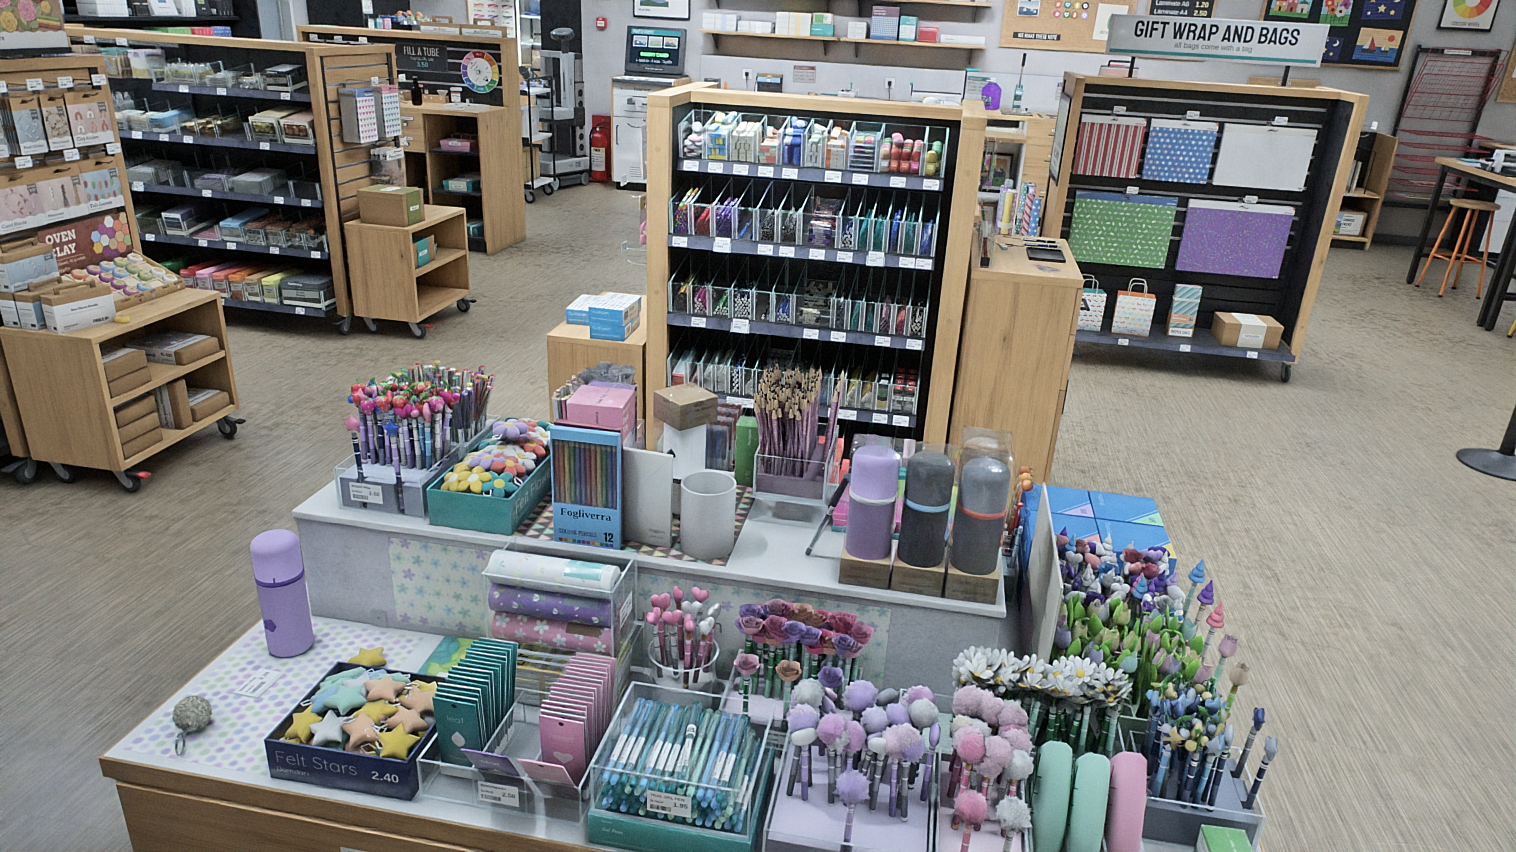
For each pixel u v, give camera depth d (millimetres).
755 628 1324
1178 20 4779
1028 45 8566
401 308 4902
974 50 8677
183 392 3536
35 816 2062
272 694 1399
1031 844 1170
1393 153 7985
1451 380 5218
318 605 1568
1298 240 5032
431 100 6699
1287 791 2317
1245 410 4647
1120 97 4949
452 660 1477
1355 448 4283
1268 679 2716
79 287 3207
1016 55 8631
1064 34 8482
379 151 4969
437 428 1514
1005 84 8720
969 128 2875
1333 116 4782
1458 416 4717
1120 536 1666
